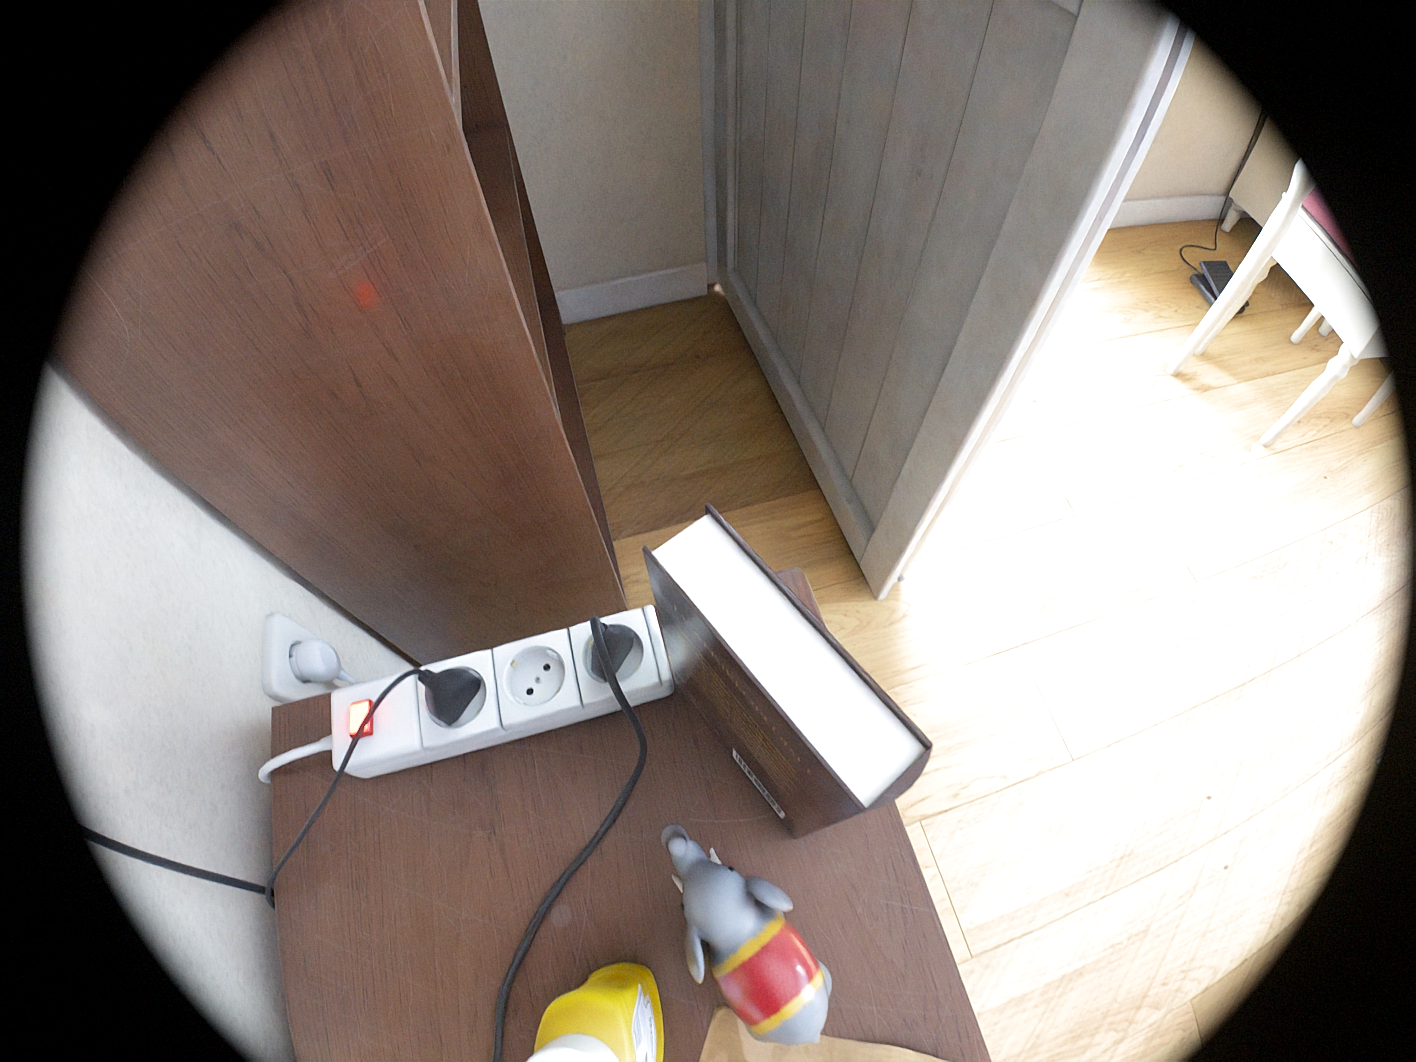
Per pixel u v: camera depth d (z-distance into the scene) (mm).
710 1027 331
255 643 501
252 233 301
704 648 259
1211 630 965
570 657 400
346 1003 333
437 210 328
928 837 828
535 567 697
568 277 1240
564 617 833
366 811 391
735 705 276
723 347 1287
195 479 432
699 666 297
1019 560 1034
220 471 435
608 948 353
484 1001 337
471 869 375
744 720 280
